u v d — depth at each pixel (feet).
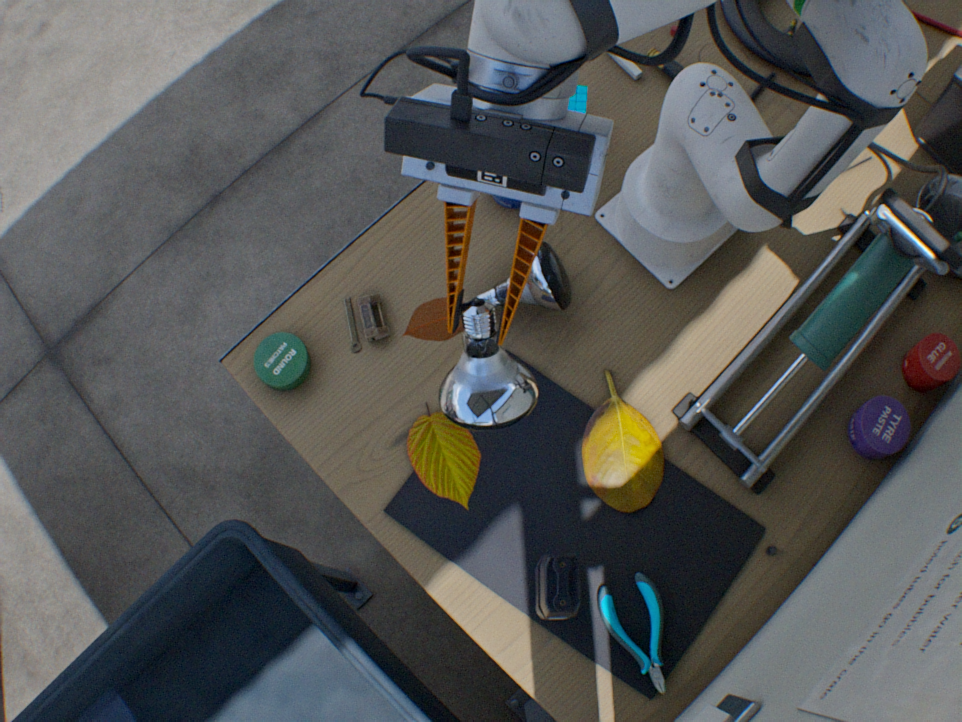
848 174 3.221
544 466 2.872
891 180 3.210
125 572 5.672
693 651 2.662
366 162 6.668
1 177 6.832
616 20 1.462
